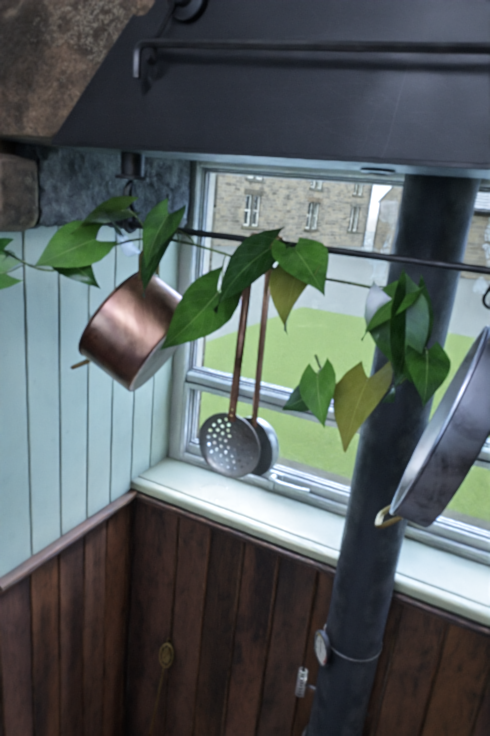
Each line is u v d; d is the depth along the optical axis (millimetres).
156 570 1455
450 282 834
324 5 543
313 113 572
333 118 563
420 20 507
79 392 1145
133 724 1653
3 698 1133
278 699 1357
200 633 1431
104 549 1354
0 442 979
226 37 597
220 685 1441
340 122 561
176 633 1474
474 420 547
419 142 531
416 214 814
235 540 1306
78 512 1231
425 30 507
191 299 674
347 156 566
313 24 552
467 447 552
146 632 1530
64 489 1169
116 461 1324
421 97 521
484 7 482
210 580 1373
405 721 1198
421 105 523
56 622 1240
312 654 1276
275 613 1300
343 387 612
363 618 1017
